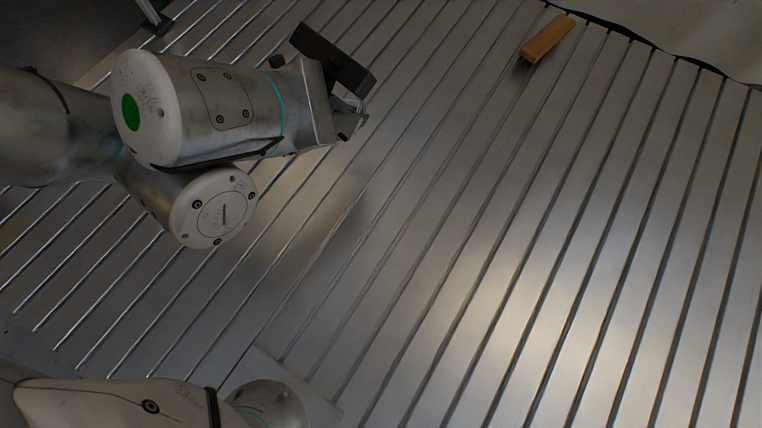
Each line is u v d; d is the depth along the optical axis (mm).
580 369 545
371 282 607
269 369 530
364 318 573
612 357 551
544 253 614
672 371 544
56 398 146
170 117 239
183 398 201
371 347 557
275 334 564
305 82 336
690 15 715
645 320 576
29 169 267
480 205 648
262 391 491
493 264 607
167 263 608
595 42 799
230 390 519
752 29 687
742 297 586
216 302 583
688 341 560
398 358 562
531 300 584
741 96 742
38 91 264
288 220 637
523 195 669
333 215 641
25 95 254
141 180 316
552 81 758
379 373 543
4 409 132
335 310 578
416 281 596
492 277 599
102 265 606
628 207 647
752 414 522
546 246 619
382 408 525
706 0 682
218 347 557
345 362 549
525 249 617
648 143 699
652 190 660
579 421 519
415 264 619
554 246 619
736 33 705
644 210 645
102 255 613
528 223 635
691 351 555
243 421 228
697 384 537
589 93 745
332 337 574
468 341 560
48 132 265
